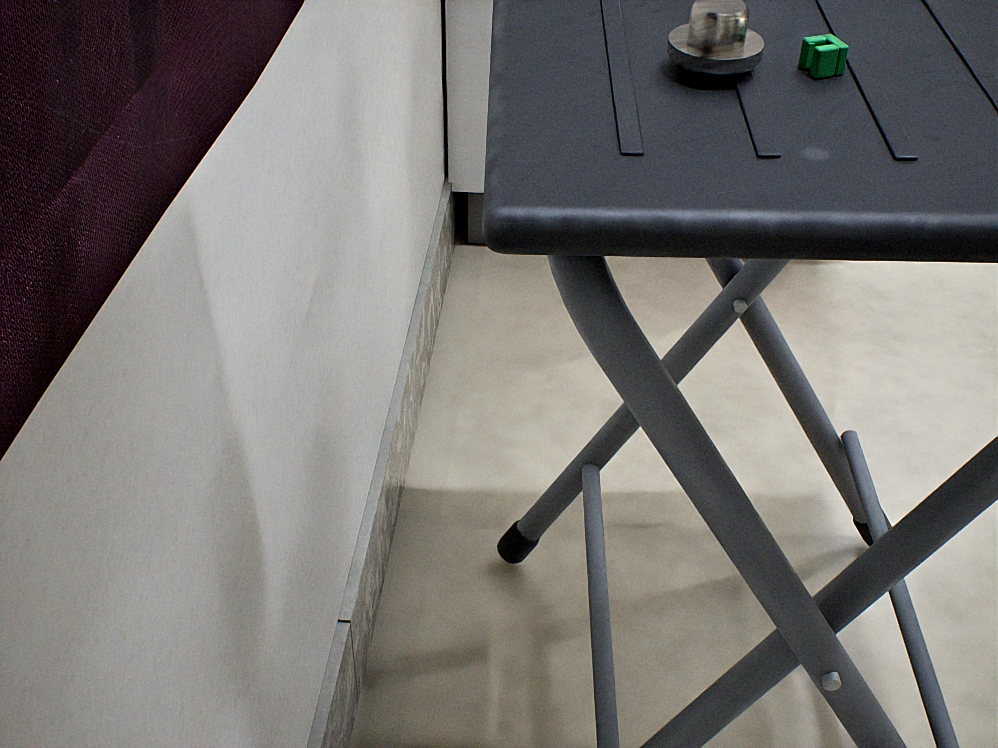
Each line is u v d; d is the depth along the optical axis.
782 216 0.391
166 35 0.185
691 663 0.831
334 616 0.744
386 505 0.876
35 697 0.323
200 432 0.453
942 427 1.027
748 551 0.480
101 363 0.355
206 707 0.482
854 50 0.488
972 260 0.398
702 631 0.853
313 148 0.612
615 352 0.422
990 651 0.842
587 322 0.419
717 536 0.482
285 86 0.548
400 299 0.940
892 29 0.509
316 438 0.660
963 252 0.395
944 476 0.980
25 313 0.147
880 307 1.164
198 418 0.450
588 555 0.766
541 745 0.779
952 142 0.430
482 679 0.819
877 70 0.477
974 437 1.017
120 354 0.369
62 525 0.334
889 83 0.468
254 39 0.226
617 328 0.419
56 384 0.325
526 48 0.489
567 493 0.844
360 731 0.786
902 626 0.714
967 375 1.083
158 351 0.402
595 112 0.445
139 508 0.393
